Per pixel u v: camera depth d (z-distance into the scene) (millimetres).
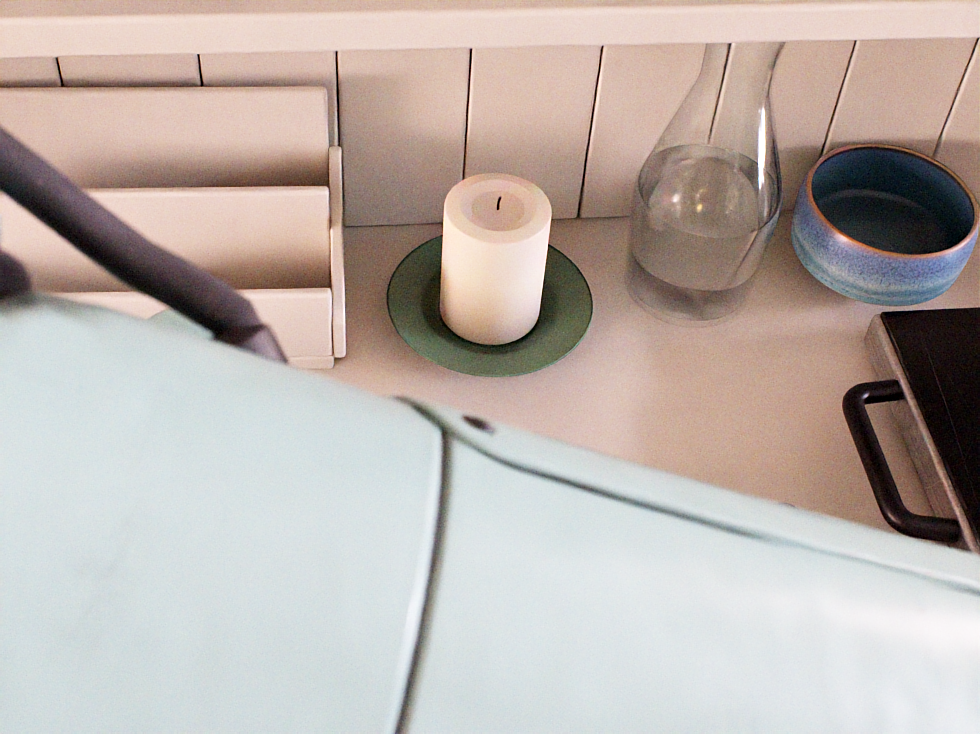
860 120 969
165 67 865
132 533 116
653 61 908
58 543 112
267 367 139
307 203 859
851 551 163
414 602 127
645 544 145
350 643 123
